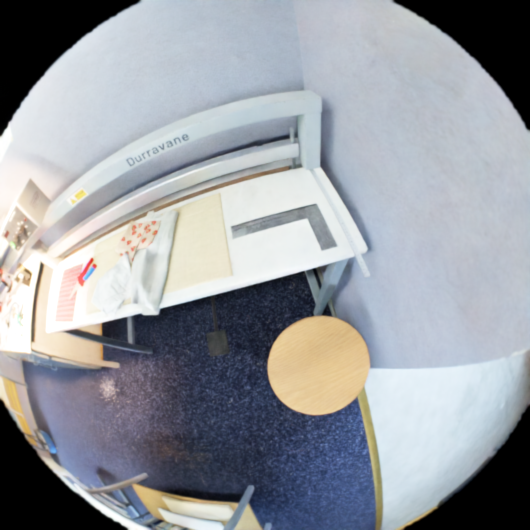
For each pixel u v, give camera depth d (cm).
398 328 49.4
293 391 57.3
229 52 39.8
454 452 55.8
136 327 140.1
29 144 27.3
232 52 40.0
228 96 56.0
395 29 9.1
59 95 21.6
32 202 35.1
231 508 58.2
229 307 138.0
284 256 51.3
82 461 74.0
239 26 30.3
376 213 48.2
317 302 104.4
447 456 57.1
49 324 53.5
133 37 20.2
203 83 48.7
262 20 28.8
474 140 12.6
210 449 96.8
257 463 90.2
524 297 9.6
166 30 23.8
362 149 43.1
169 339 133.2
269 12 25.4
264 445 96.1
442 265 28.5
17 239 34.8
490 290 17.1
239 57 42.4
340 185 64.7
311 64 42.4
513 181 8.5
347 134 46.6
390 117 27.8
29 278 62.0
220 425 104.6
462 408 75.5
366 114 34.4
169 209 64.9
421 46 8.4
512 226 11.1
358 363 57.8
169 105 52.3
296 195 59.2
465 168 16.8
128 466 85.0
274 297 136.8
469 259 21.3
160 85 43.8
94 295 54.0
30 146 28.7
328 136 58.4
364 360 57.9
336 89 39.5
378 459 77.9
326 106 49.7
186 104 54.3
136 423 106.0
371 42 17.1
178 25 23.6
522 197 7.7
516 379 54.8
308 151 56.6
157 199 61.8
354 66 27.2
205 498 74.9
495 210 13.7
